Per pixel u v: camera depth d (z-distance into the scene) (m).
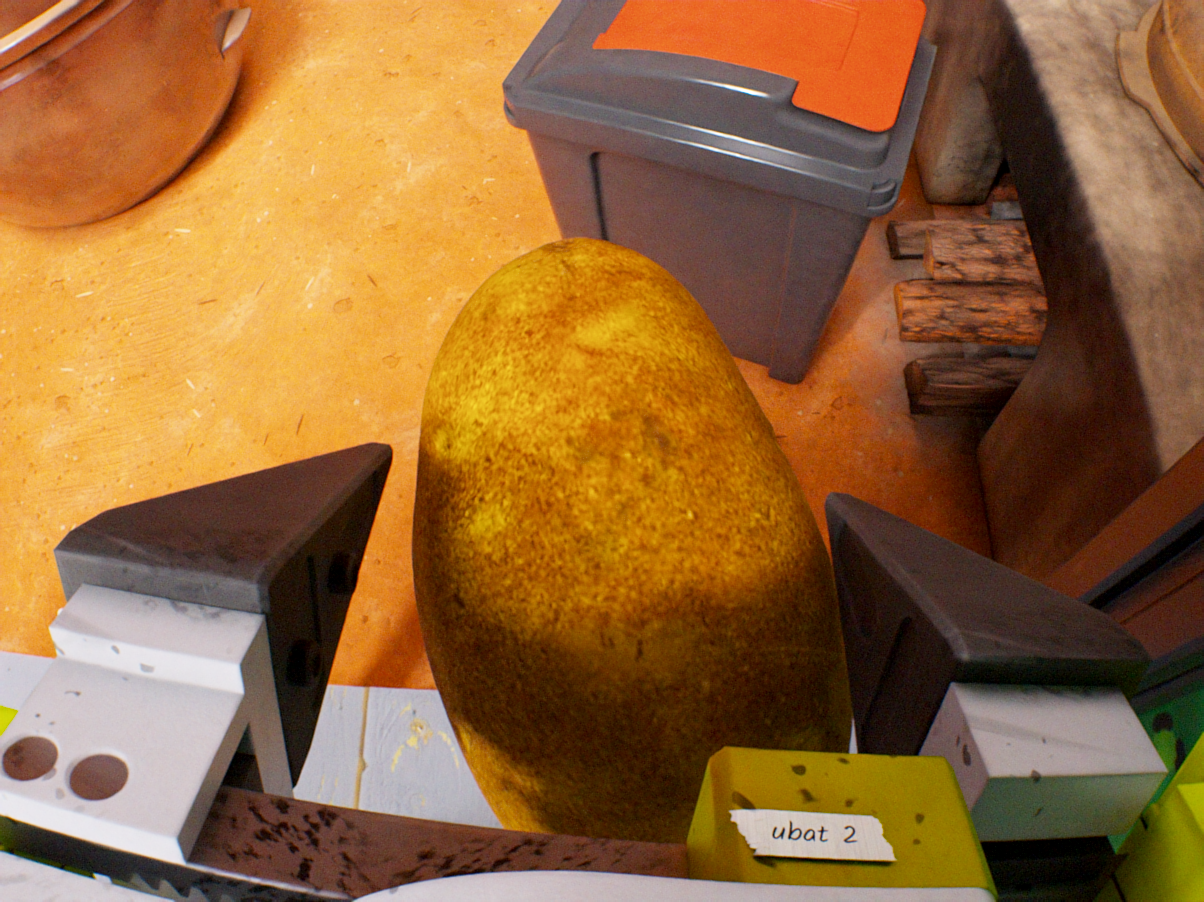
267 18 1.702
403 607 1.095
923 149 1.333
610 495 0.129
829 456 1.155
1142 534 0.134
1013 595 0.106
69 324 1.353
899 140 0.818
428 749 0.295
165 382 1.280
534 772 0.128
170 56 1.233
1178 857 0.074
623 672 0.125
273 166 1.479
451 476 0.139
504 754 0.131
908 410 1.178
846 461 1.150
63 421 1.262
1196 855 0.071
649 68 0.800
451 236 1.369
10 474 1.224
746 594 0.129
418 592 0.145
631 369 0.135
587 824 0.127
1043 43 0.893
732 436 0.137
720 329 1.178
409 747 0.295
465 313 0.150
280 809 0.075
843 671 0.139
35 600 1.123
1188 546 0.128
